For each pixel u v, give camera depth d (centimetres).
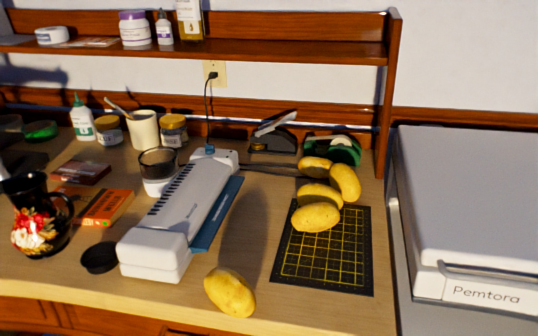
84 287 63.6
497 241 57.9
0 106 124.0
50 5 109.3
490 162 78.9
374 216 78.9
